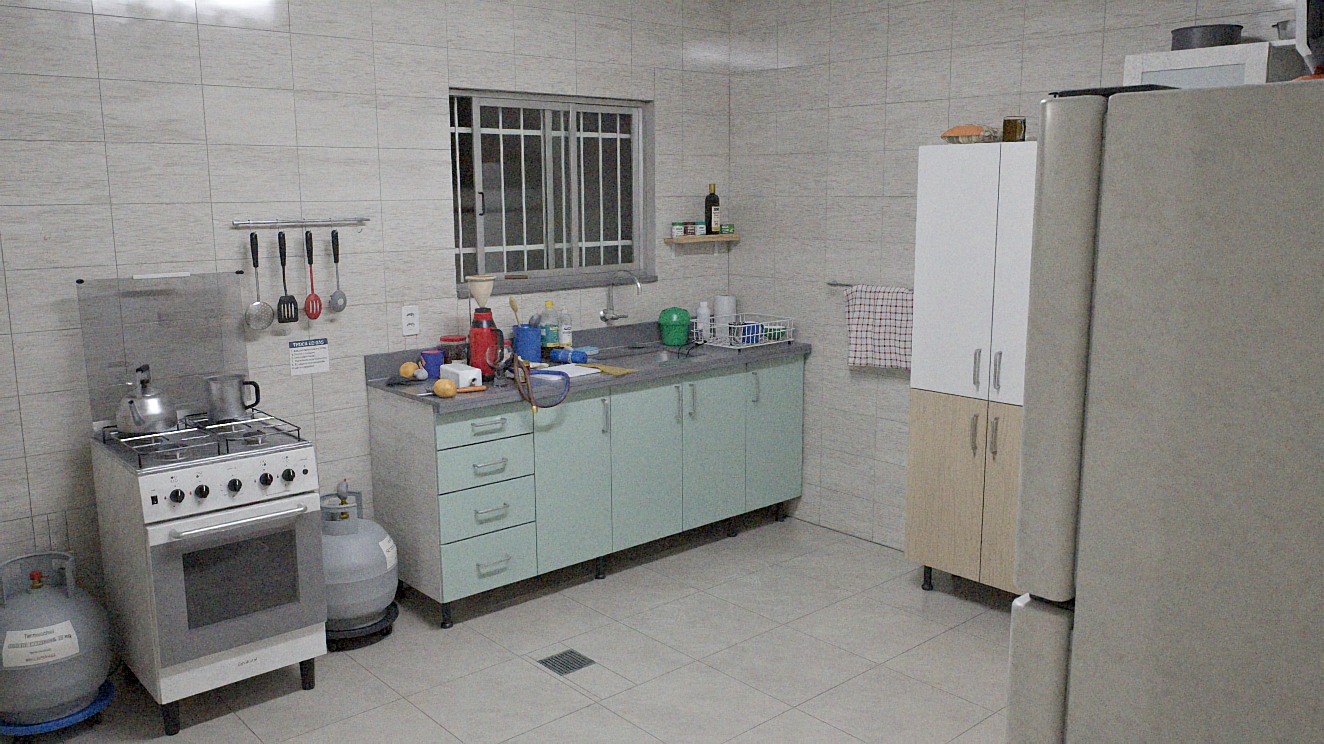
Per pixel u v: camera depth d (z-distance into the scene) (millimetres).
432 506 3786
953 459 4012
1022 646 951
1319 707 769
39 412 3336
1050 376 899
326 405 3981
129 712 3300
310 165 3825
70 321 3363
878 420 4733
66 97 3278
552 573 4470
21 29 3176
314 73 3792
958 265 3896
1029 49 3984
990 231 3780
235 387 3423
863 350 4646
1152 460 841
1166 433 830
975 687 3437
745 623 3949
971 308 3876
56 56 3246
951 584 4324
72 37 3268
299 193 3810
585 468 4180
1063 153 867
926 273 4006
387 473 4034
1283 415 764
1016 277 3724
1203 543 818
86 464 3447
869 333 4625
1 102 3165
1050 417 904
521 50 4362
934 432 4063
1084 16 3810
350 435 4062
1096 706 903
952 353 3960
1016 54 4026
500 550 3952
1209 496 811
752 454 4839
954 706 3312
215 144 3596
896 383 4634
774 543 4832
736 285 5314
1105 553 880
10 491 3309
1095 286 874
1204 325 799
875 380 4719
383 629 3841
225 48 3577
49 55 3233
